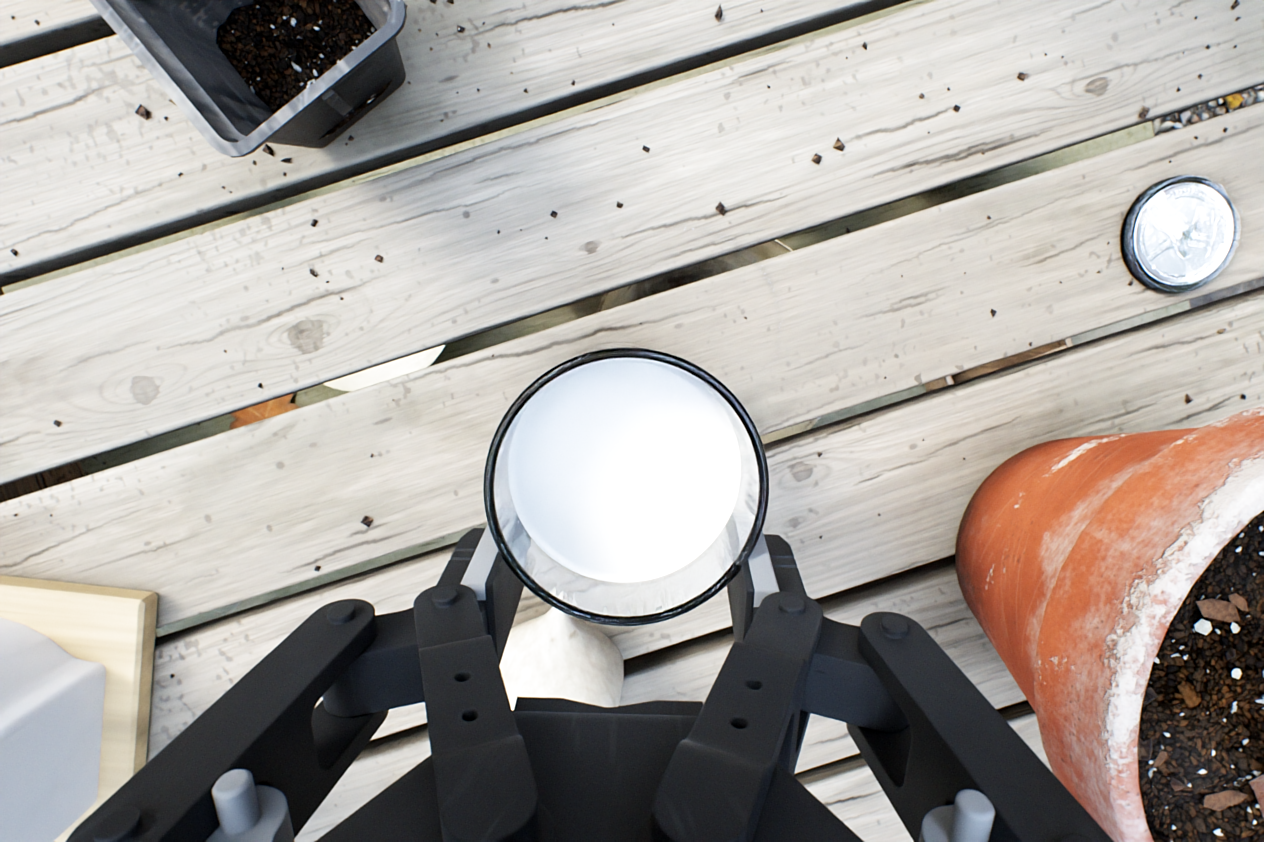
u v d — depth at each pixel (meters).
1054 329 0.303
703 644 0.322
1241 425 0.189
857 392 0.302
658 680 0.315
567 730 0.113
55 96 0.272
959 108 0.287
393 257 0.286
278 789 0.115
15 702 0.258
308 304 0.287
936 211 0.294
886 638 0.134
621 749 0.110
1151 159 0.295
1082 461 0.248
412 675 0.141
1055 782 0.104
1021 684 0.246
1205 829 0.199
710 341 0.296
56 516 0.294
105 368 0.287
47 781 0.267
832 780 0.326
